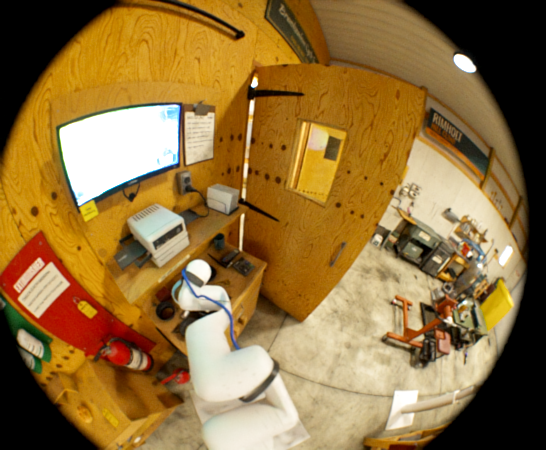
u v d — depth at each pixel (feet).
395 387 2.414
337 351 4.123
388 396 2.231
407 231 8.615
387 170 1.795
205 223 2.224
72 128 0.409
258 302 5.590
